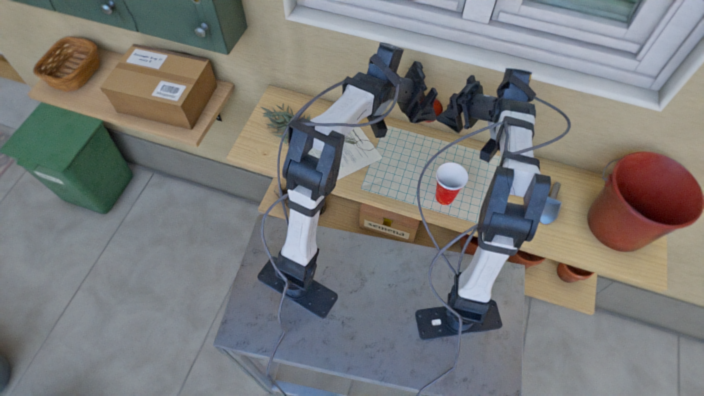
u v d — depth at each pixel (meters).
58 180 1.903
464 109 1.040
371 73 1.014
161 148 2.044
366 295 1.123
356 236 1.203
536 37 1.069
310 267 1.018
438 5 1.097
